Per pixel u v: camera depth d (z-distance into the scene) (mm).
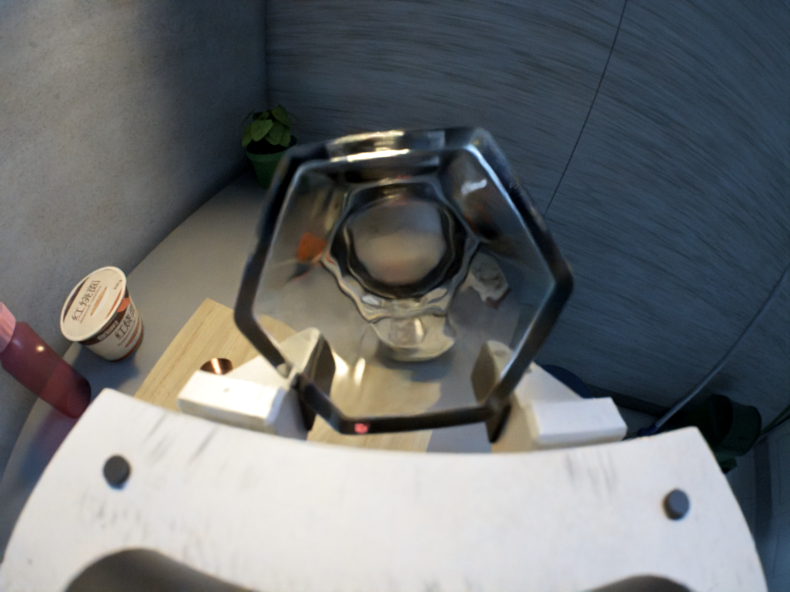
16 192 194
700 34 258
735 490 818
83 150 299
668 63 349
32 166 209
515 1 398
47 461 220
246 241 569
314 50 591
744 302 594
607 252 727
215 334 432
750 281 544
